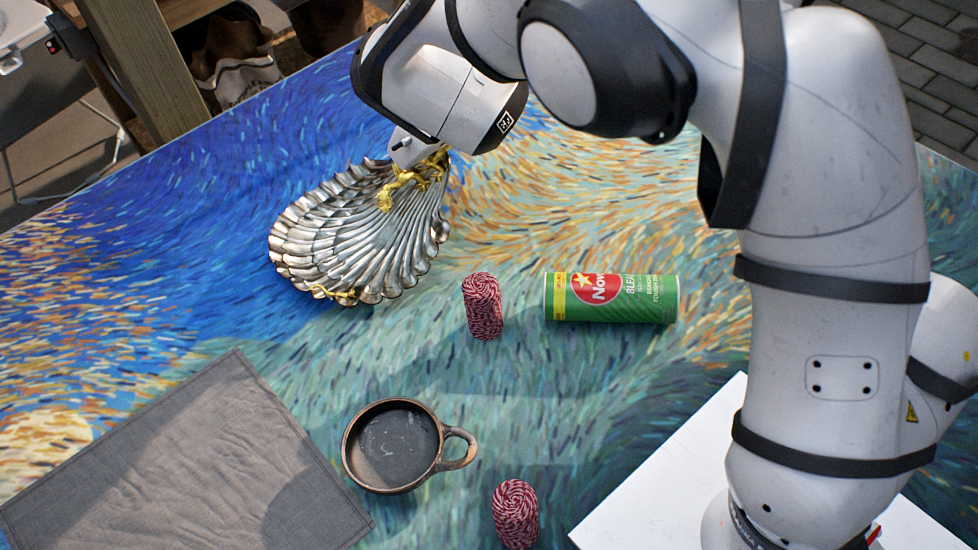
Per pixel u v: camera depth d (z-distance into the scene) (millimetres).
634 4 409
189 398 1016
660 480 887
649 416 953
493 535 877
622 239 1129
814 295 446
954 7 2574
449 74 793
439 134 828
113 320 1106
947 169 1166
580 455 928
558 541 868
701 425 924
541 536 872
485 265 1118
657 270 1090
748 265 477
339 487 925
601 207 1170
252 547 888
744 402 546
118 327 1098
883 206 423
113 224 1224
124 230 1214
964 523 847
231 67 1749
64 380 1049
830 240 433
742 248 492
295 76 1423
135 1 1206
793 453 489
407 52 718
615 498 878
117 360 1063
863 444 485
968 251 1070
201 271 1150
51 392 1039
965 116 2255
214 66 1865
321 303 1097
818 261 444
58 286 1153
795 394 496
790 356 493
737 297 1052
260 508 916
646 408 960
